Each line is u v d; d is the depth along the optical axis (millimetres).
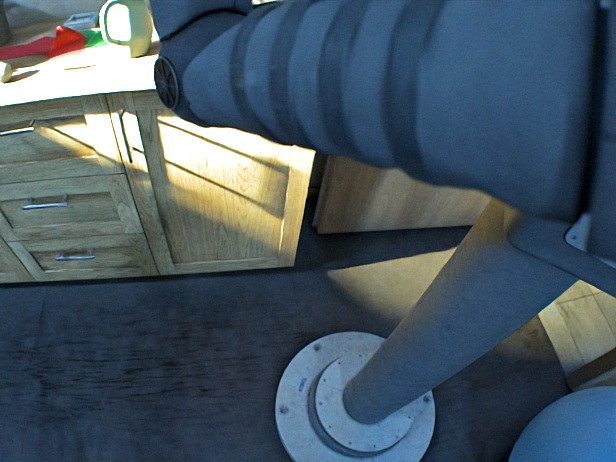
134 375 1077
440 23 110
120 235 1034
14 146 707
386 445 935
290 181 1003
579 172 92
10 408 901
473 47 103
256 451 997
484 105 106
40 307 1147
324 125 159
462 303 453
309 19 148
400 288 1459
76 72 637
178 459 940
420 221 1636
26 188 805
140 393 1044
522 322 425
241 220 1105
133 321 1194
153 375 1090
